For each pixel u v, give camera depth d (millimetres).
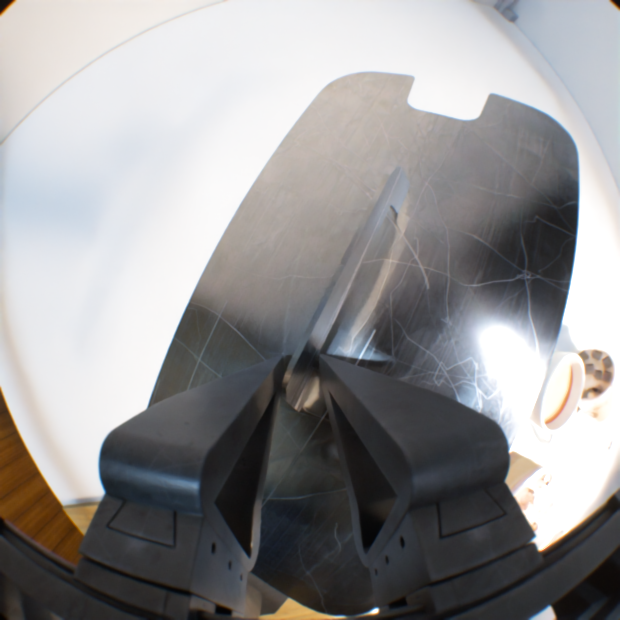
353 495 61
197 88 214
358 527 56
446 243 101
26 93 146
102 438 223
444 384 91
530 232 88
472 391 87
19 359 207
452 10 233
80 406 219
